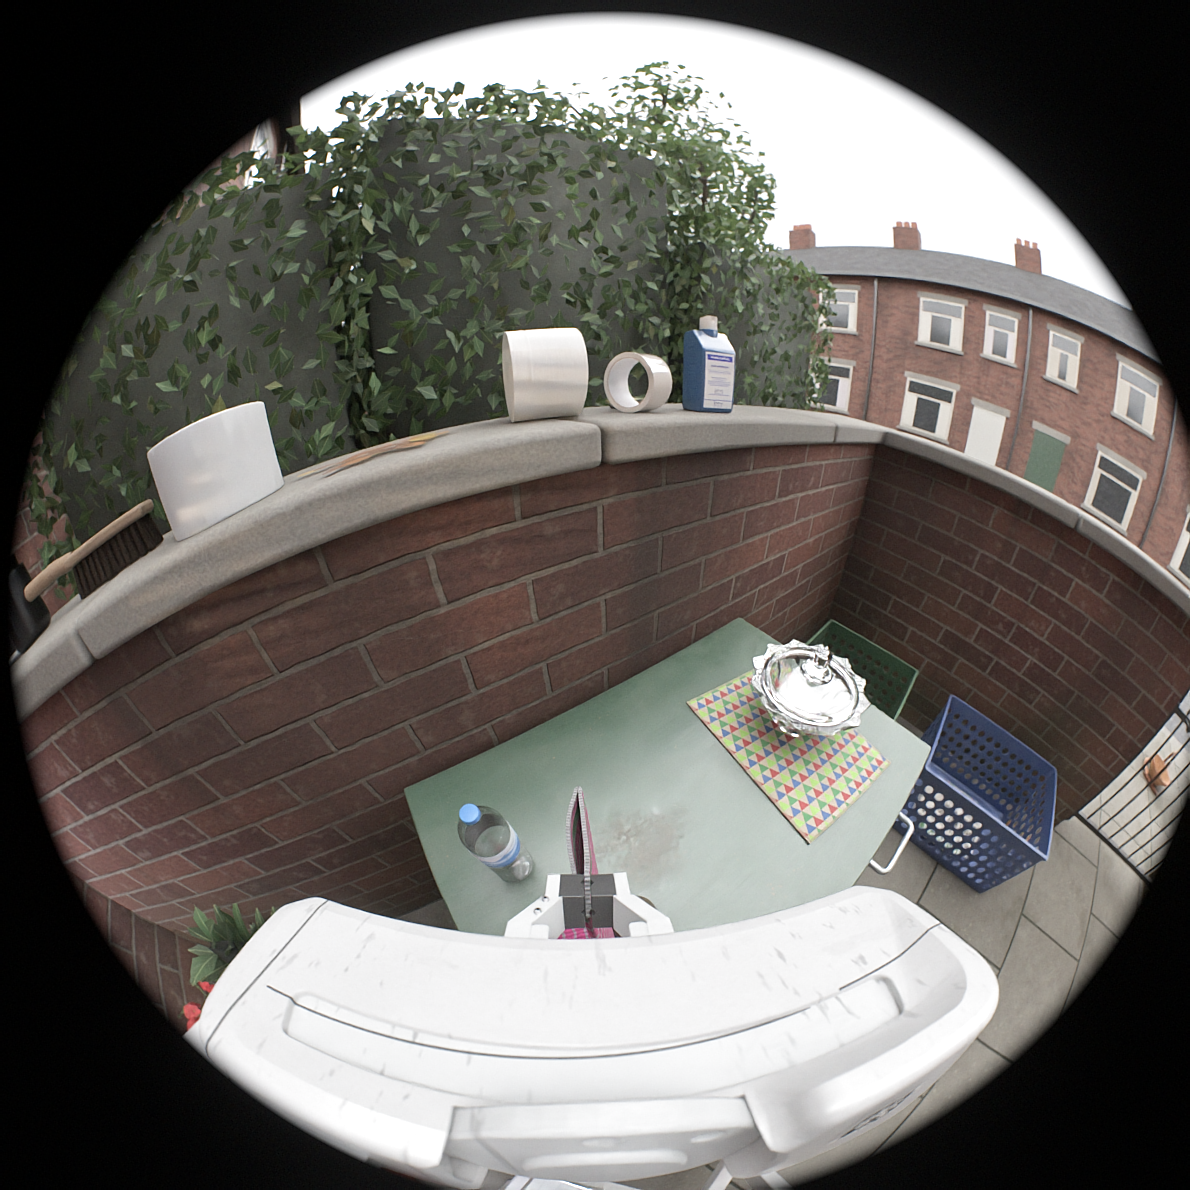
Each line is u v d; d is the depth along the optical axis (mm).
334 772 401
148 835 190
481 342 534
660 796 455
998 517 671
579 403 441
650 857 385
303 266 275
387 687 404
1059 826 549
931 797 682
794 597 1027
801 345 951
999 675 775
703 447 489
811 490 793
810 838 378
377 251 362
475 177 348
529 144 334
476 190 347
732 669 650
